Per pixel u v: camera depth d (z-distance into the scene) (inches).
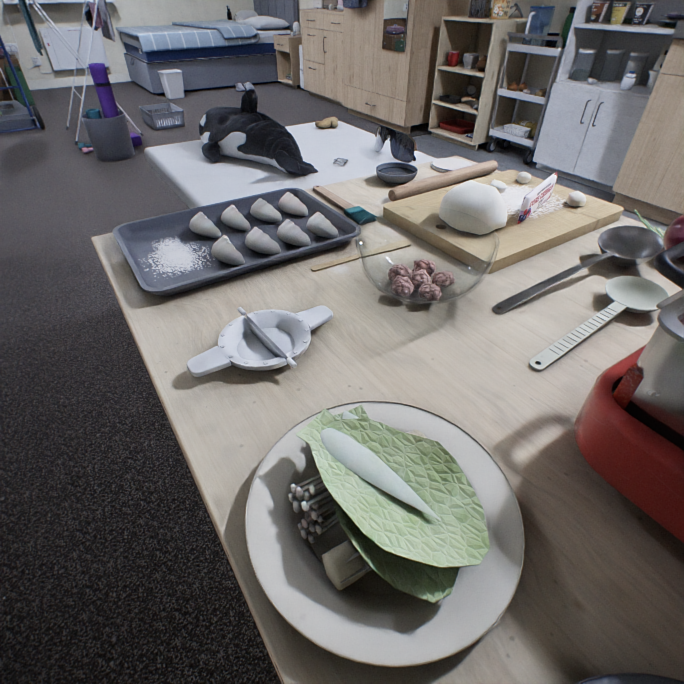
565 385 17.20
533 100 119.58
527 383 17.28
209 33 203.16
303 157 42.23
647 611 11.00
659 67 99.57
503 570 11.14
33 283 77.35
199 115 175.98
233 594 38.03
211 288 22.62
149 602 37.53
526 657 10.25
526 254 24.81
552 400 16.57
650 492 11.87
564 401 16.54
